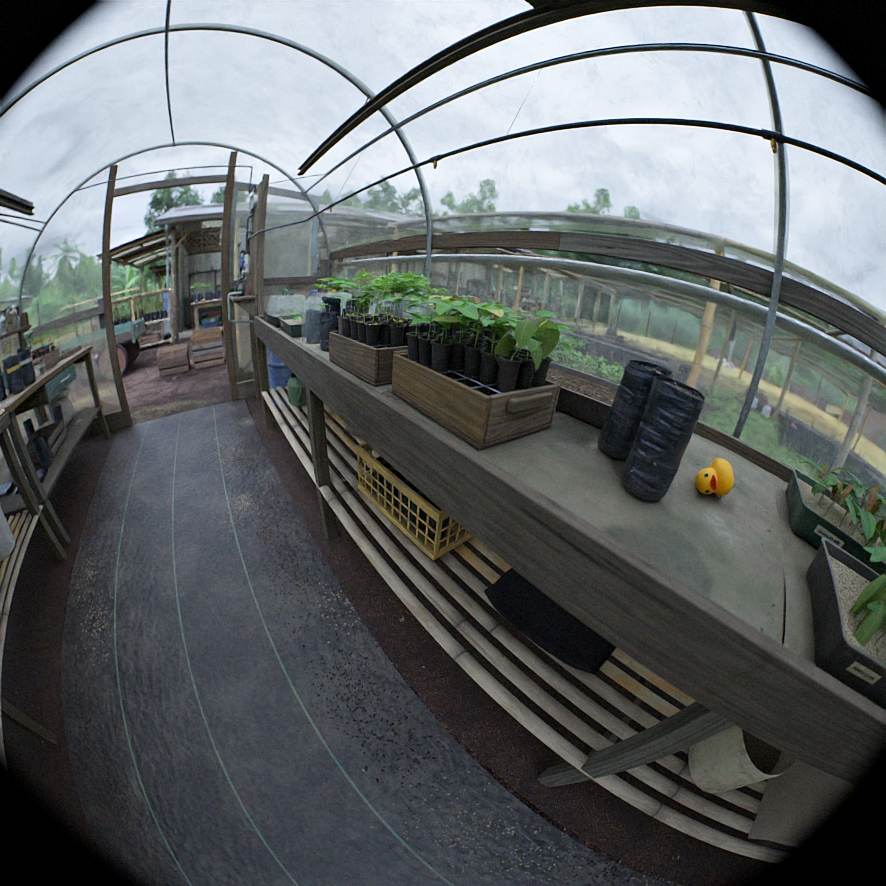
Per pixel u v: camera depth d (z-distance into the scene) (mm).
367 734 612
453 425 573
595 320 11682
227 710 560
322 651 840
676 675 226
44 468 817
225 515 1320
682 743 202
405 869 231
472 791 469
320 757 517
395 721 662
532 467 502
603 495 439
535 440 594
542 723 474
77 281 23422
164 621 744
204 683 609
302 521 1386
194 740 424
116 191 1068
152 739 350
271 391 2048
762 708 123
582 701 511
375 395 624
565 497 430
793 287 440
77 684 325
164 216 4199
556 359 4018
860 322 271
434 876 213
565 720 474
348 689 735
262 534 1266
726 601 242
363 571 1182
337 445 1477
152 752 311
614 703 495
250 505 1421
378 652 873
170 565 973
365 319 895
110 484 1279
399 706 708
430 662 860
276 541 1246
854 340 1393
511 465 501
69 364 1051
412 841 318
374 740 598
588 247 945
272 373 2304
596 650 611
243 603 932
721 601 244
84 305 19541
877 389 1977
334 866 206
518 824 361
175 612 796
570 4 198
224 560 1086
